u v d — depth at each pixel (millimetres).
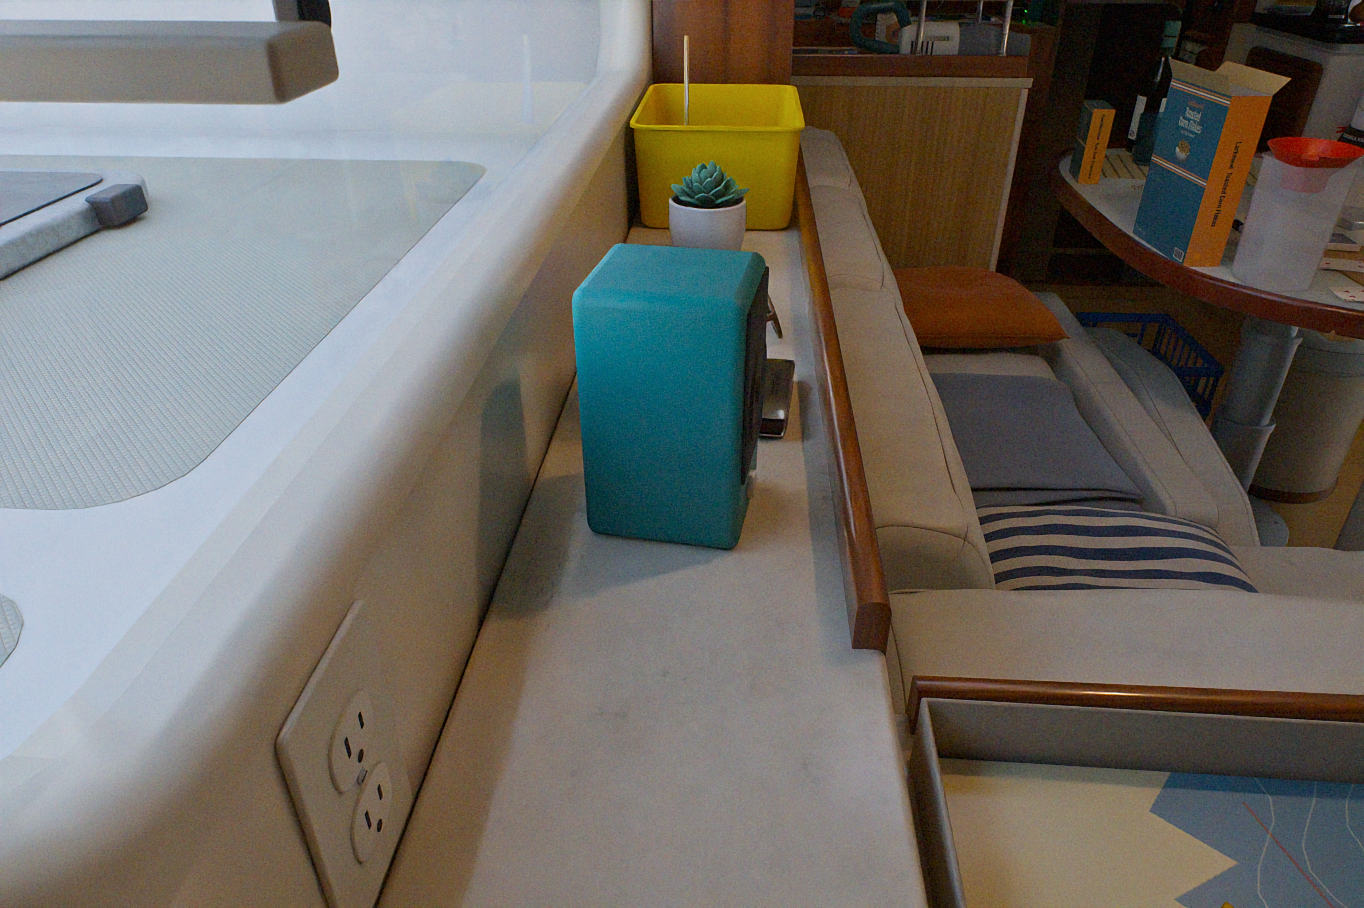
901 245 2224
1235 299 1488
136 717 255
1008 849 433
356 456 377
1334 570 1319
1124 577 1116
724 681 460
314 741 298
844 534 528
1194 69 1522
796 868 372
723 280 493
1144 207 1709
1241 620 632
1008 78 2016
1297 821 446
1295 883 418
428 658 421
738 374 488
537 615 503
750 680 461
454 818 392
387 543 367
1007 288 1952
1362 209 1830
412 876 369
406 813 387
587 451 532
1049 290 3450
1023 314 1877
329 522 340
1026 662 603
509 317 550
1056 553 1163
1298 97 2864
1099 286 3486
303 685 298
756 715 441
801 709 444
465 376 470
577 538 564
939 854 413
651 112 1204
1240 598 660
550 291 666
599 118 962
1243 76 1535
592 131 910
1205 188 1522
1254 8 3154
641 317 480
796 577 531
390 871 374
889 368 975
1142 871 423
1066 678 590
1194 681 583
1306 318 1427
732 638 487
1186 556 1138
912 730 506
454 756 420
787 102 1247
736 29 1289
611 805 397
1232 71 1567
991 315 1877
